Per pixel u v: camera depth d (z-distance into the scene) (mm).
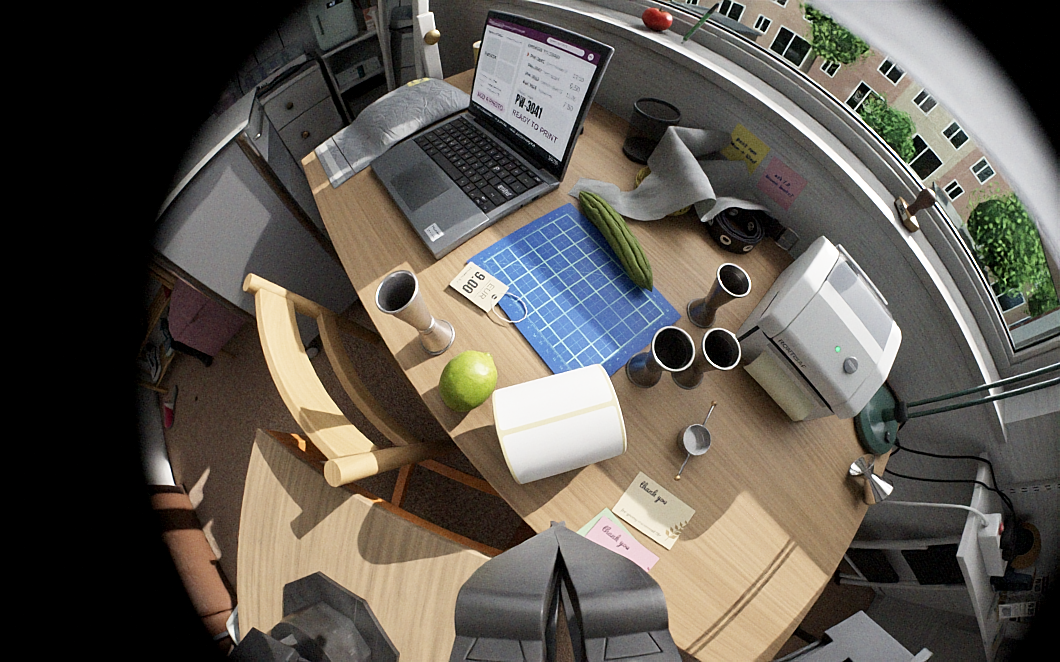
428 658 241
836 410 320
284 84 397
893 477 638
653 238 428
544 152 393
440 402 312
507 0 384
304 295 689
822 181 380
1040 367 235
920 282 347
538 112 353
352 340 960
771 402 394
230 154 214
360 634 220
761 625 305
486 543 890
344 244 332
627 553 307
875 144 326
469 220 362
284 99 449
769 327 321
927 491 546
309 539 245
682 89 420
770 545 339
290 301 320
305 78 458
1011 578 217
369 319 997
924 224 340
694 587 309
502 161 401
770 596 319
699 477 347
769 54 338
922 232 350
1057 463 186
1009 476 306
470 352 290
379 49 749
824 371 303
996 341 314
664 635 52
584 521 310
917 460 538
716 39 359
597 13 368
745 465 362
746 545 334
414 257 350
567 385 262
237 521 596
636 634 52
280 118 495
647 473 337
